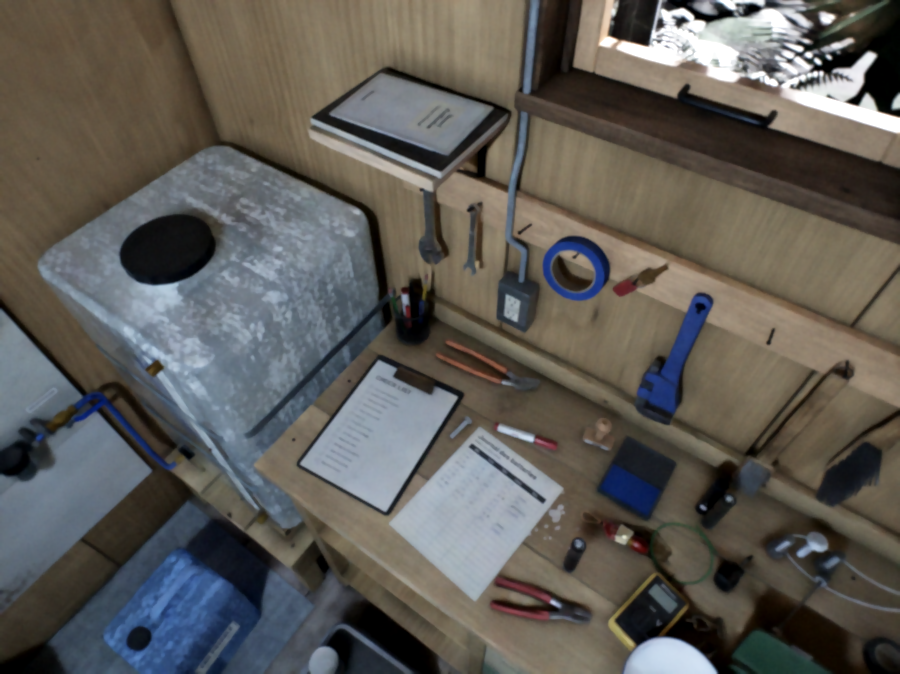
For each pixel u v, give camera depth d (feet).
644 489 3.800
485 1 2.743
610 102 2.822
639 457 3.978
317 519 4.902
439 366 4.485
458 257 4.173
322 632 6.052
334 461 4.002
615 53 2.831
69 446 5.113
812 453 3.423
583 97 2.854
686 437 3.900
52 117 3.889
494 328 4.450
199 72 4.547
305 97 3.991
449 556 3.608
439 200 3.779
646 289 3.248
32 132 3.829
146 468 6.043
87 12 3.781
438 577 3.536
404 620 5.750
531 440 4.042
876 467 2.910
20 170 3.871
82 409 5.054
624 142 2.730
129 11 3.992
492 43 2.870
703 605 3.407
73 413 4.747
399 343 4.628
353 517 3.774
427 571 3.559
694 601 3.421
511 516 3.754
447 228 4.029
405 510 3.793
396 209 4.227
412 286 4.423
